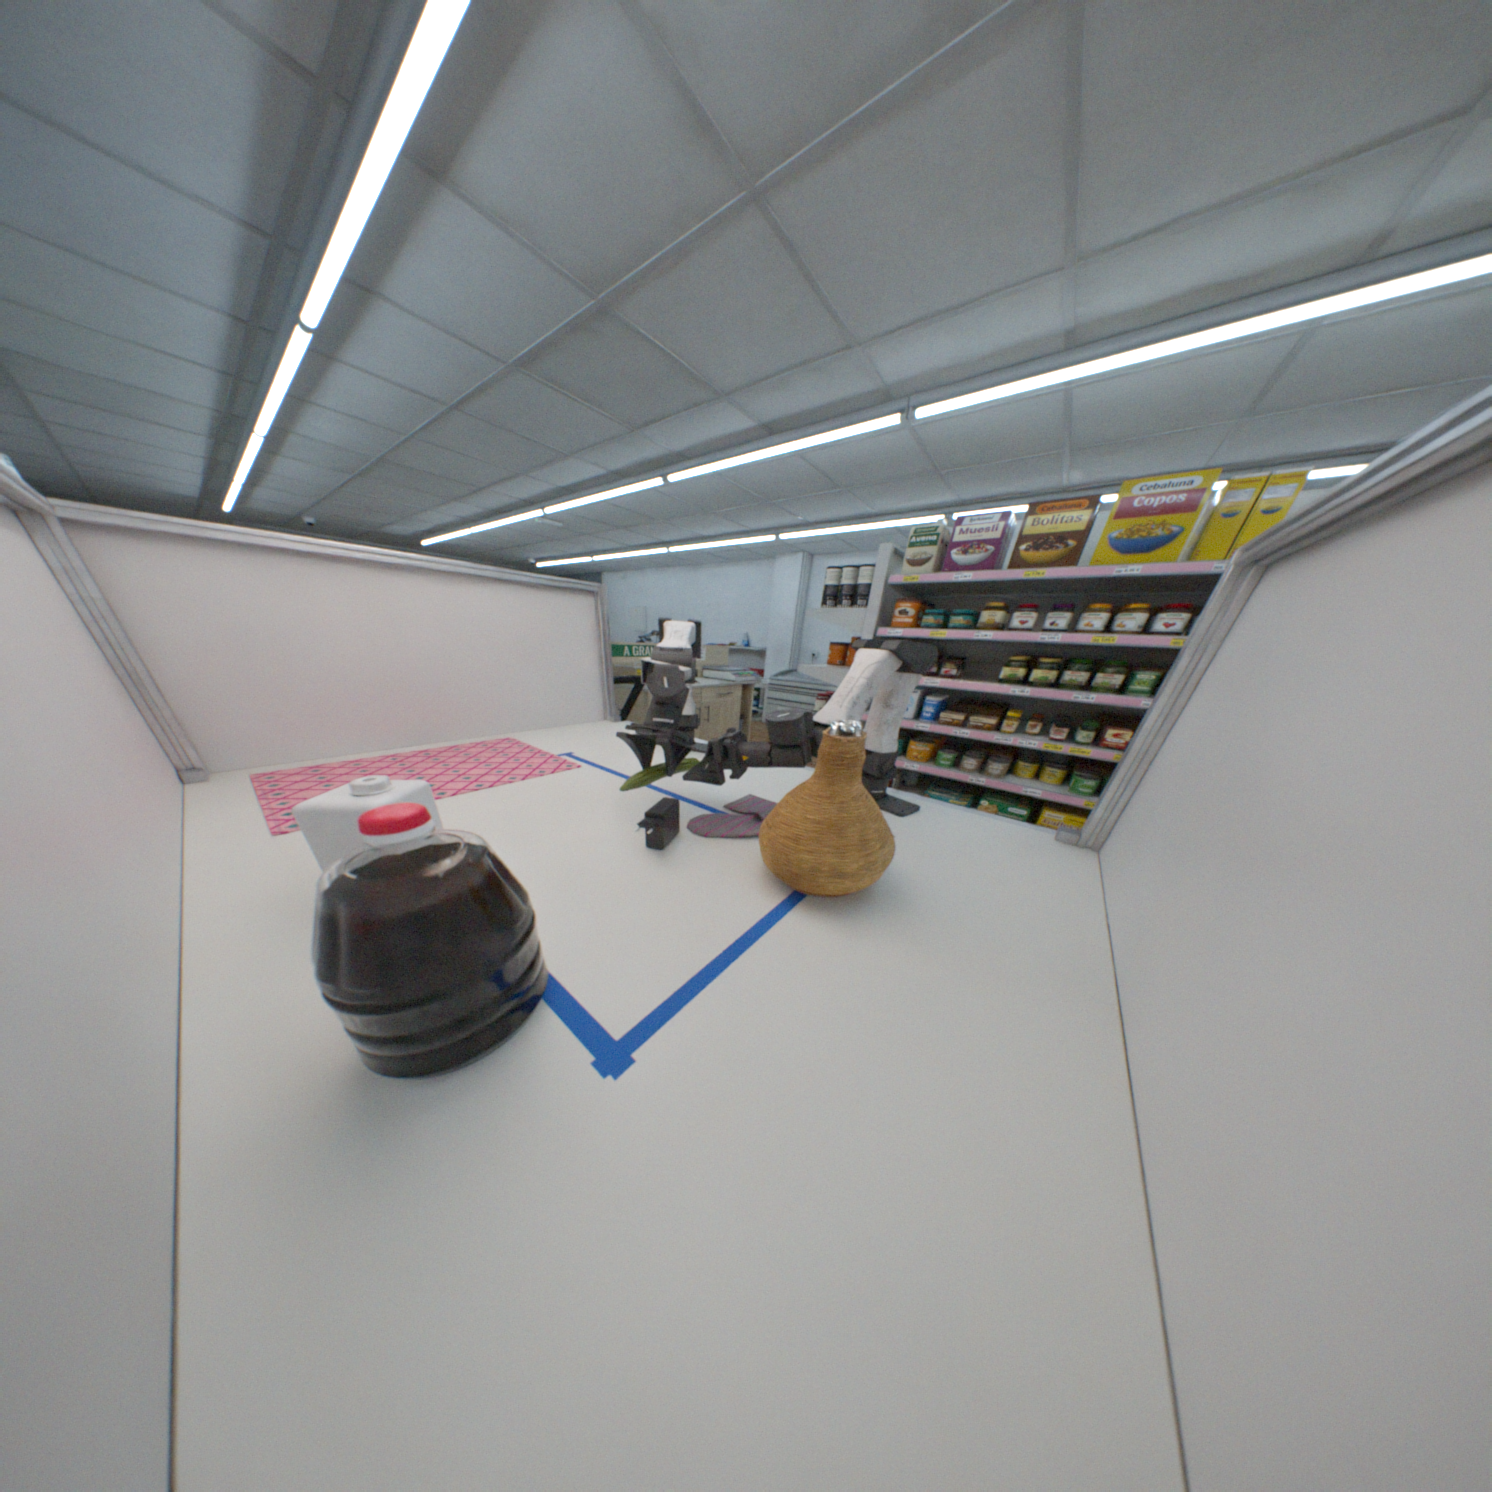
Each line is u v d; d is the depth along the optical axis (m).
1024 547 1.325
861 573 1.634
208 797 0.668
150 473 3.069
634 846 0.588
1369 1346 0.122
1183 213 0.905
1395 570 0.254
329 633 0.826
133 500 3.886
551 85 0.750
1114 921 0.460
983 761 1.715
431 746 1.006
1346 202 0.867
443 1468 0.149
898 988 0.368
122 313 1.399
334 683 0.857
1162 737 0.560
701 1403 0.164
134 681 0.658
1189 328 1.172
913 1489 0.149
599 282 1.169
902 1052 0.310
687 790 0.812
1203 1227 0.192
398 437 2.233
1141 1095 0.279
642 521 3.640
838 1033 0.323
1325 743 0.249
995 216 0.933
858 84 0.726
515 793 0.751
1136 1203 0.231
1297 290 1.054
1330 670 0.275
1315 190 0.848
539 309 1.280
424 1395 0.162
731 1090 0.278
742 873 0.535
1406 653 0.218
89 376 1.798
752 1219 0.217
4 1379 0.116
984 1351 0.180
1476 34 0.631
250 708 0.778
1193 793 0.401
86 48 0.735
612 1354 0.174
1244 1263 0.167
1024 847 0.651
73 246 1.145
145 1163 0.205
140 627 0.658
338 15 0.674
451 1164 0.232
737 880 0.519
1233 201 0.877
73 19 0.699
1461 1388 0.103
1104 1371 0.176
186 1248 0.196
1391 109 0.721
